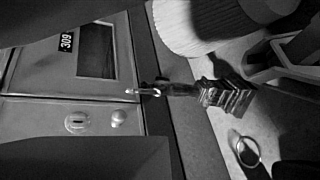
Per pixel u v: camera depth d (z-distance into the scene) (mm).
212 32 192
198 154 239
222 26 180
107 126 220
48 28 55
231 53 249
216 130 263
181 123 258
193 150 240
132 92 170
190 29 200
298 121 171
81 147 52
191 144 244
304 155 165
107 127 219
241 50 235
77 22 58
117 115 210
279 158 183
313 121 161
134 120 237
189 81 314
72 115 212
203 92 203
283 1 164
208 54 292
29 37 62
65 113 212
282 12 163
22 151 55
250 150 212
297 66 115
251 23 170
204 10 178
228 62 253
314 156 160
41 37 71
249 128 215
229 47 254
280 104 186
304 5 176
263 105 202
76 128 206
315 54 111
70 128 204
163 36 227
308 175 134
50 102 213
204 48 220
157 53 327
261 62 141
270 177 189
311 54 110
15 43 69
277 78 118
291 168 143
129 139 57
